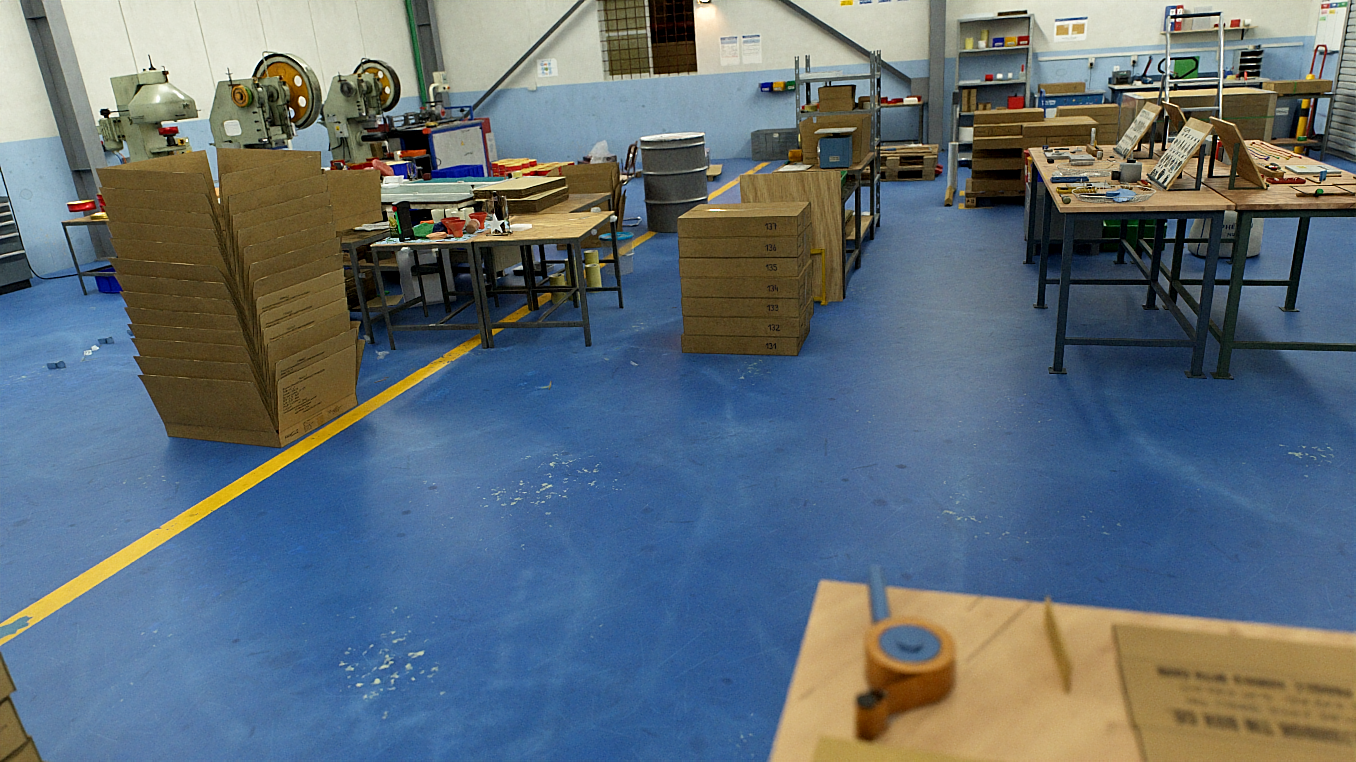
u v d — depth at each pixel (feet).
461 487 11.474
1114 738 3.158
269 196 12.306
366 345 18.029
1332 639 3.564
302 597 9.255
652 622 8.411
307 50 39.901
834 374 14.441
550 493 11.129
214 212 11.834
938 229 24.908
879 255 22.354
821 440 12.045
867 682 3.510
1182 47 38.378
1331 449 10.696
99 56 30.232
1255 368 13.359
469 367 16.174
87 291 25.504
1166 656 3.513
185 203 11.937
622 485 11.196
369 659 8.176
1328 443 10.852
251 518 11.062
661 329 17.572
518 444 12.667
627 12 45.229
